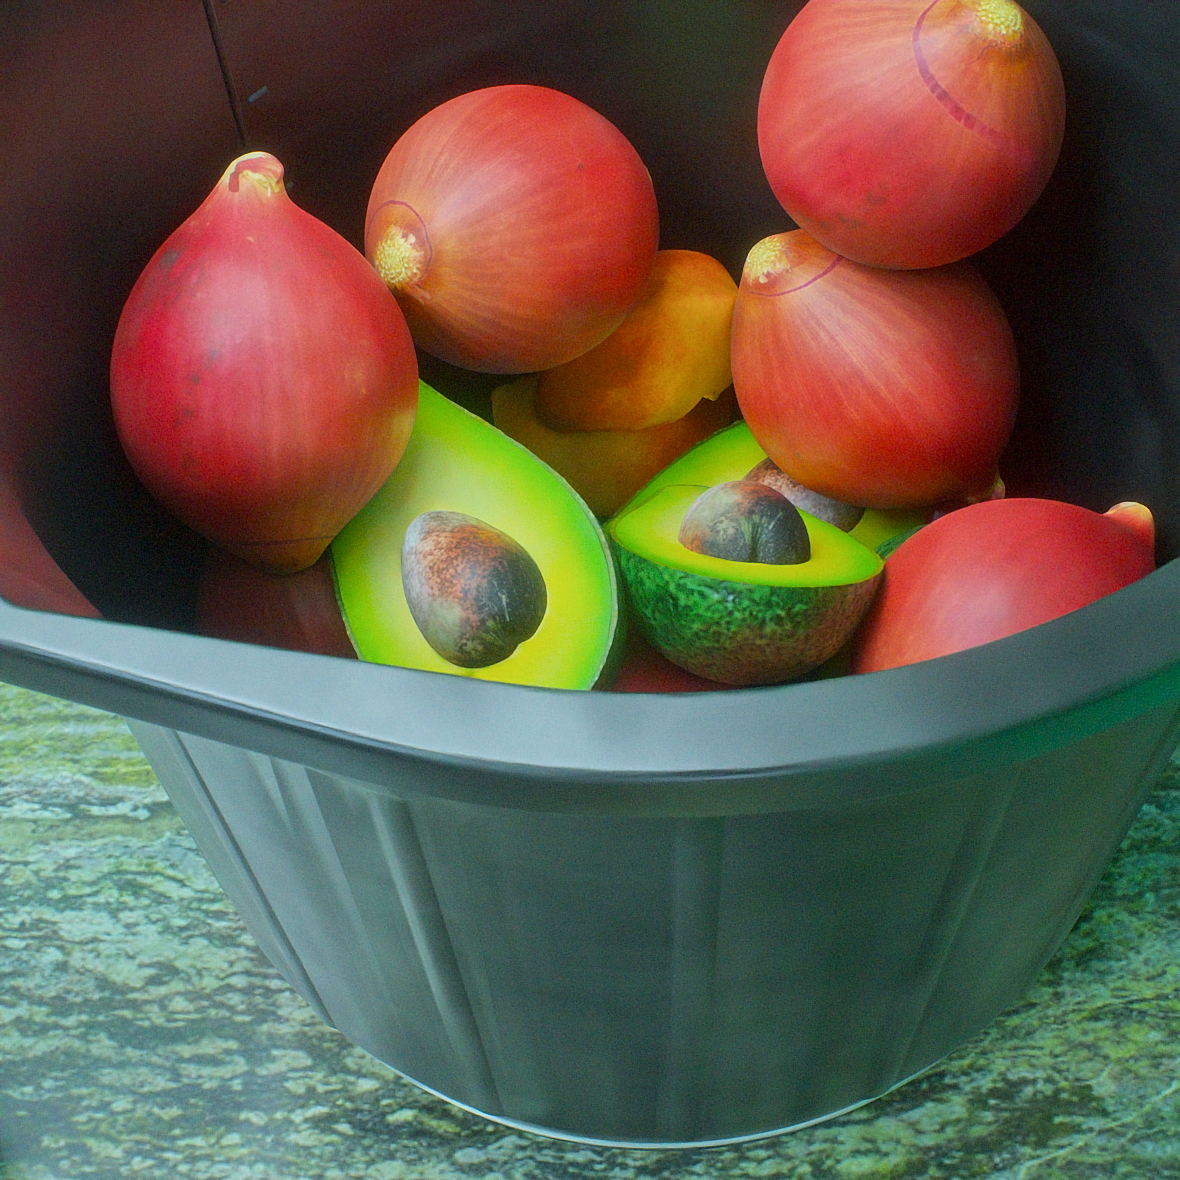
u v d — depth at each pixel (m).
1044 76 0.621
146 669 0.443
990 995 0.635
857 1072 0.630
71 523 0.617
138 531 0.673
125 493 0.664
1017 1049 0.693
